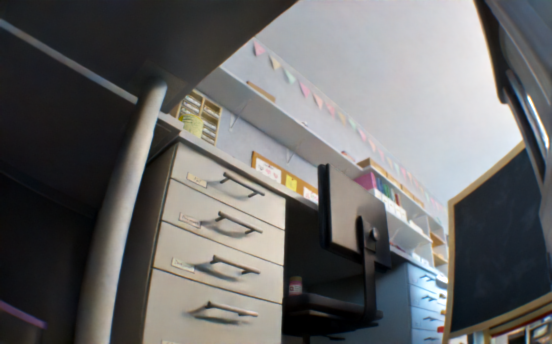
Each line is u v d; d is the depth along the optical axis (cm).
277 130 216.1
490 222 147.8
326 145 226.4
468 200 173.1
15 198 99.0
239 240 88.0
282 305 99.2
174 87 70.0
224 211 88.0
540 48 36.2
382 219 130.3
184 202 80.2
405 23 233.2
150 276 67.4
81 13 53.2
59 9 51.4
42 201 107.7
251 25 57.5
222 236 84.6
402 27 236.6
